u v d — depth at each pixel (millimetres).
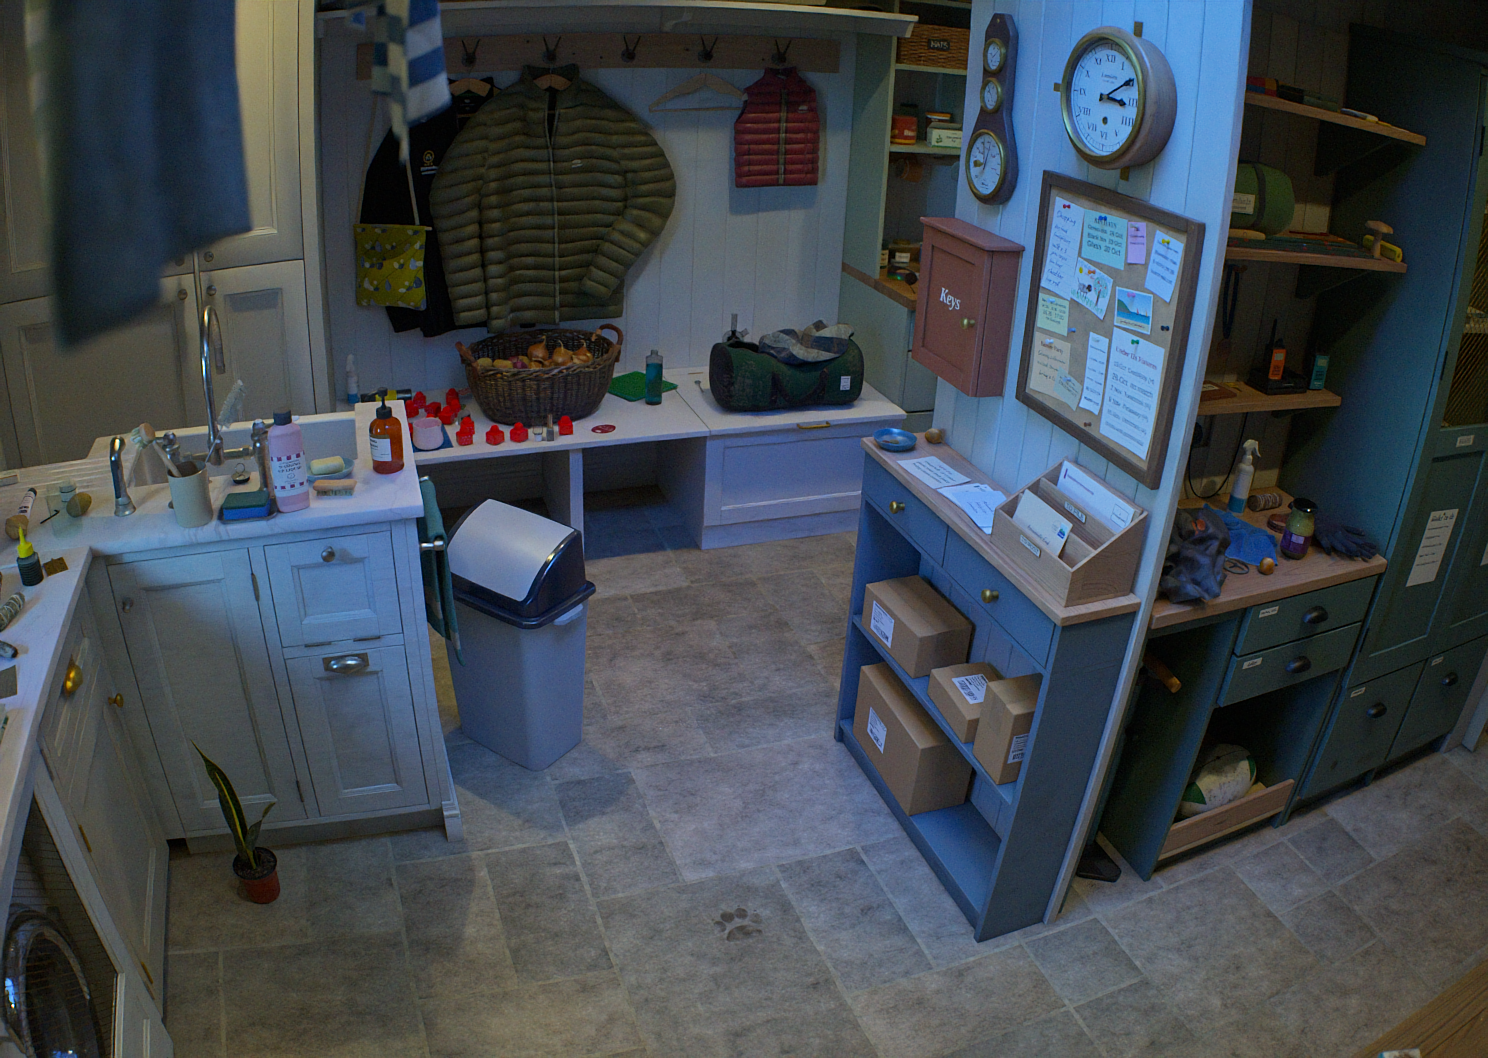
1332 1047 1932
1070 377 2066
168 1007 1933
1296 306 2334
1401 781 2784
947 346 2368
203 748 2219
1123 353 1899
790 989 2185
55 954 1459
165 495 2115
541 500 4256
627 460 4343
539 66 3514
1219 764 2492
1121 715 2079
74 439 2893
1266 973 2166
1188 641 2280
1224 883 2456
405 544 2173
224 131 503
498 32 3429
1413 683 2565
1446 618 2486
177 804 2247
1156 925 2339
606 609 3558
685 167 3892
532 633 2577
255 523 2023
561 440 3562
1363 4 2031
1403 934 2221
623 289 3963
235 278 2873
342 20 3199
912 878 2506
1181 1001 2115
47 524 1968
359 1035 1967
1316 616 2165
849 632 2823
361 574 2177
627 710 3074
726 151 3914
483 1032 2020
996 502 2284
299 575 2128
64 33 230
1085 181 1930
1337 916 2310
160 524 1997
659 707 3095
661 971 2217
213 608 2088
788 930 2345
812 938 2325
